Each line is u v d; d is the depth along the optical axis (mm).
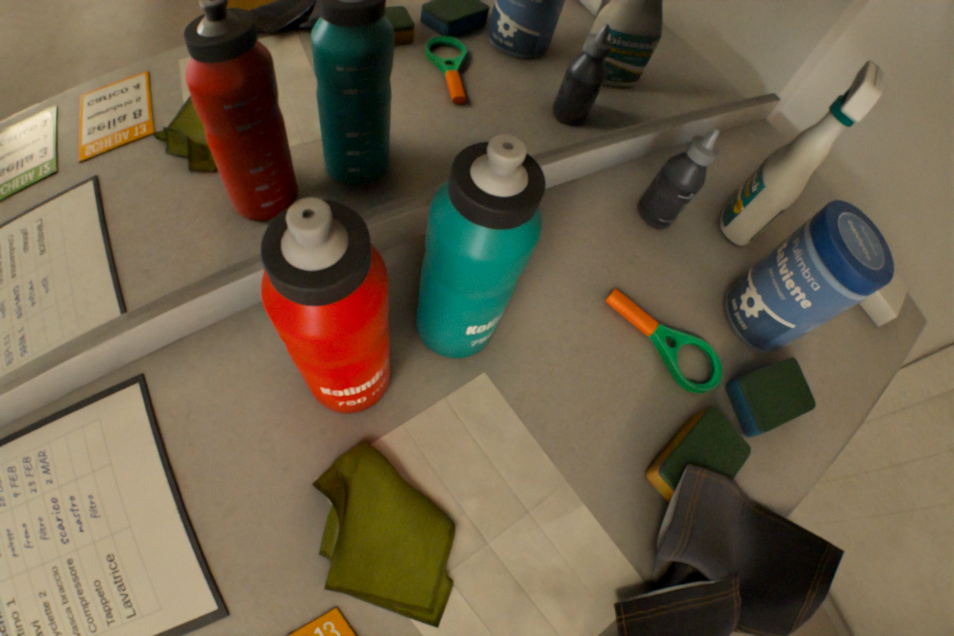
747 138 699
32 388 302
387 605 333
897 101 594
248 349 400
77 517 298
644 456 430
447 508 377
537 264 499
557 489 401
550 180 534
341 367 292
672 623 344
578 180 566
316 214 203
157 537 311
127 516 311
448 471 391
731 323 513
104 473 320
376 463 366
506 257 284
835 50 646
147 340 359
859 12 574
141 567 297
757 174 516
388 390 411
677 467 397
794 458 460
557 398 439
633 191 578
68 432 325
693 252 555
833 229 372
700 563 353
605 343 474
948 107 523
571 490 403
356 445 377
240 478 352
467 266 289
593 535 389
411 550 348
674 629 341
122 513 311
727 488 394
